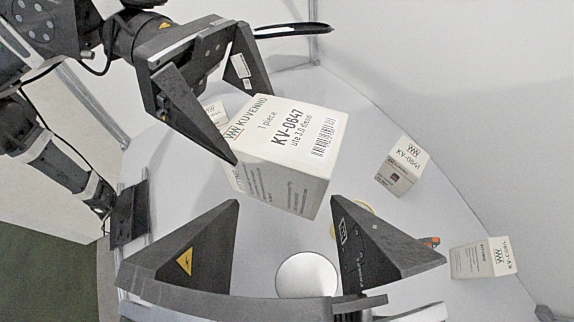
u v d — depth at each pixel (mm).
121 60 390
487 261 173
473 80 223
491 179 253
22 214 490
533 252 162
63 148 494
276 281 156
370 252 59
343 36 528
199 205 428
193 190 454
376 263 53
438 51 267
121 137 567
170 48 91
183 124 135
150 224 405
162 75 83
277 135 148
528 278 168
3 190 351
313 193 143
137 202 417
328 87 650
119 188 464
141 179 470
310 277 155
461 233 302
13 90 80
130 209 390
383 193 398
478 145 268
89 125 527
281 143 142
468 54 206
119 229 352
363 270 64
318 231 370
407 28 304
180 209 426
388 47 394
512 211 209
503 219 233
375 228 67
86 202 262
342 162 458
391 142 479
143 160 543
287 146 140
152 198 451
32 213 538
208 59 137
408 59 358
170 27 102
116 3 69
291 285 152
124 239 345
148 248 54
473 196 314
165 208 430
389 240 55
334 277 152
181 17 402
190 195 447
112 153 702
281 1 499
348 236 89
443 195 367
